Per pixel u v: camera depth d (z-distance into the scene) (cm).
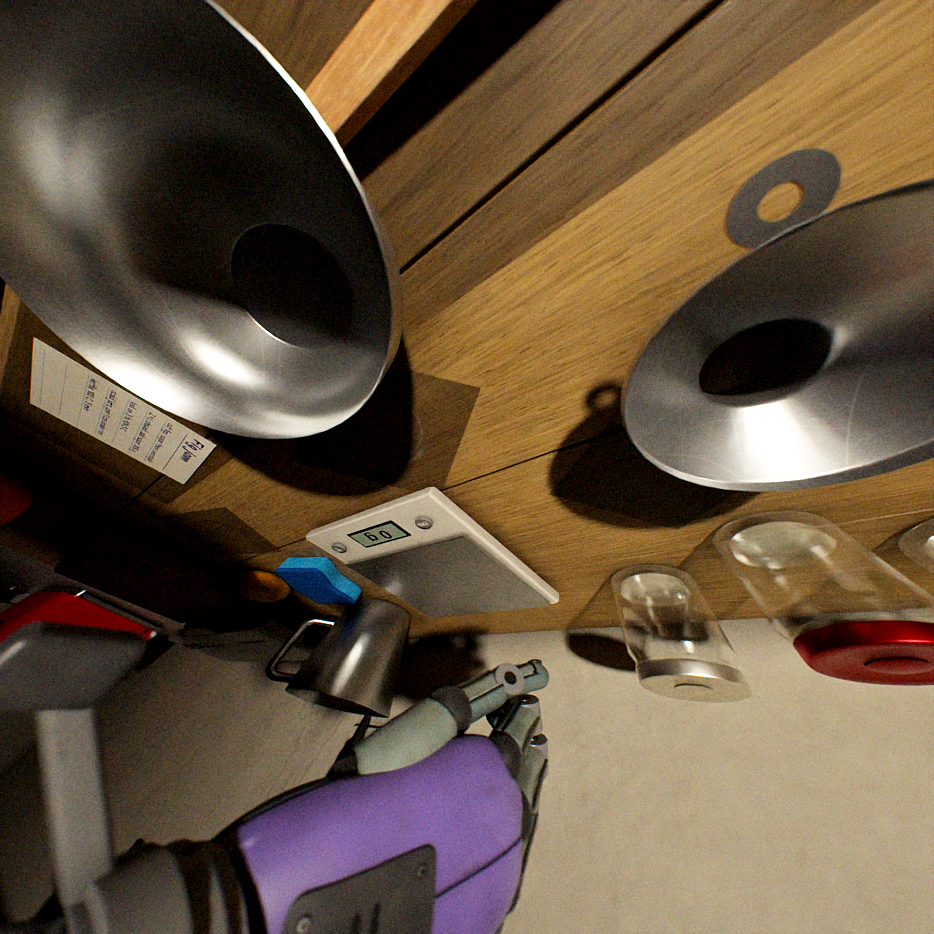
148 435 28.2
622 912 21.5
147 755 65.8
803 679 26.6
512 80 11.1
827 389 13.8
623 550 27.4
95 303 15.0
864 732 22.7
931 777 20.0
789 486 14.2
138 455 30.6
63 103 10.6
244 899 7.4
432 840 9.3
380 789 9.8
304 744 47.4
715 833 22.3
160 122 11.6
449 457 23.7
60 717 7.0
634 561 28.3
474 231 14.1
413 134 12.4
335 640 38.3
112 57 9.6
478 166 12.7
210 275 16.8
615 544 27.1
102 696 7.5
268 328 18.8
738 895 19.9
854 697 24.4
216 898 6.8
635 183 12.2
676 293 14.4
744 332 14.9
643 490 22.5
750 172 11.5
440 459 24.0
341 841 8.5
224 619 54.6
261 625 45.2
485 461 23.3
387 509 26.4
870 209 8.6
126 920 6.0
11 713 102.1
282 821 8.7
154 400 16.2
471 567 29.2
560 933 22.0
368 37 10.3
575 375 17.7
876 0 8.9
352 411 14.8
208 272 16.6
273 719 55.6
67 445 31.9
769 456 14.8
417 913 8.3
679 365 13.6
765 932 18.5
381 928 7.9
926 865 17.8
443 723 12.5
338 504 30.4
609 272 14.3
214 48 8.7
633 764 27.4
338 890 7.8
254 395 19.0
